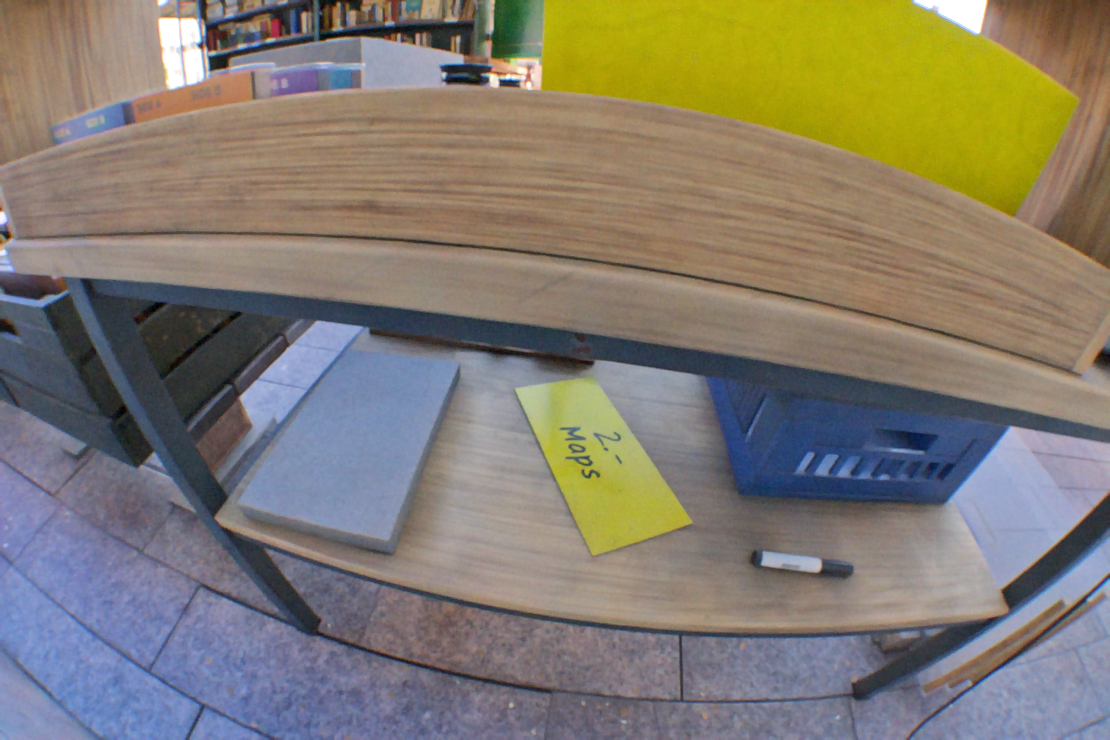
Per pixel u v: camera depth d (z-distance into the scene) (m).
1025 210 0.168
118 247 0.170
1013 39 0.147
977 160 0.153
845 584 0.408
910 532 0.465
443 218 0.154
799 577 0.420
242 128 0.137
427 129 0.134
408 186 0.147
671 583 0.417
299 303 0.222
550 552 0.441
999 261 0.121
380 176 0.146
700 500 0.511
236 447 0.960
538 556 0.436
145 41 0.238
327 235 0.163
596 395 0.662
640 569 0.430
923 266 0.132
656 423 0.624
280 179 0.150
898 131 0.159
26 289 0.316
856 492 0.501
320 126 0.136
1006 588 0.364
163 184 0.154
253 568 0.493
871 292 0.143
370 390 0.586
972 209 0.114
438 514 0.468
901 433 0.621
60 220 0.172
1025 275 0.120
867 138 0.167
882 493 0.499
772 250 0.142
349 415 0.541
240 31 2.999
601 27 0.159
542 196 0.144
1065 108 0.111
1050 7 0.109
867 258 0.136
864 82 0.148
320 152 0.142
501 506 0.486
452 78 0.240
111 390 0.393
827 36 0.138
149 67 0.254
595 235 0.150
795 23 0.138
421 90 0.126
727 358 0.205
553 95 0.123
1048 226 0.151
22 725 0.219
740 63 0.159
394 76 0.412
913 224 0.124
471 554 0.431
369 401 0.567
